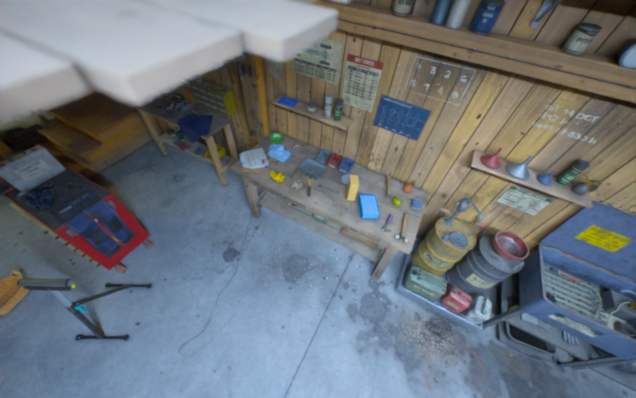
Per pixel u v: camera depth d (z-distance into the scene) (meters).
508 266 2.083
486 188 2.151
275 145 2.738
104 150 3.384
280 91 2.514
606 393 2.195
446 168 2.205
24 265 2.558
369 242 2.628
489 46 1.413
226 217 3.109
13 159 2.013
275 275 2.674
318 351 2.248
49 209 2.041
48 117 4.140
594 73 1.287
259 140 2.976
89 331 2.225
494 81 1.621
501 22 1.424
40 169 2.155
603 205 1.728
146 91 0.208
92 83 0.217
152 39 0.237
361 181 2.495
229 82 2.767
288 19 0.306
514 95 1.621
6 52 0.200
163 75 0.215
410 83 1.876
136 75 0.196
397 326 2.430
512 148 1.840
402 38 1.588
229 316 2.383
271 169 2.516
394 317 2.482
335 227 2.803
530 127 1.699
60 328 2.224
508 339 2.364
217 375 2.086
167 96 3.178
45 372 2.021
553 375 2.255
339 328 2.383
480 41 1.417
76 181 2.248
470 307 2.335
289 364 2.170
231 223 3.057
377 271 2.587
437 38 1.502
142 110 3.124
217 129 2.835
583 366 2.205
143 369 2.077
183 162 3.680
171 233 2.912
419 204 2.273
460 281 2.453
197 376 2.072
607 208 1.744
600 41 1.296
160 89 0.218
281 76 2.383
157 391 1.993
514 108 1.668
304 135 2.764
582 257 2.034
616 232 1.808
